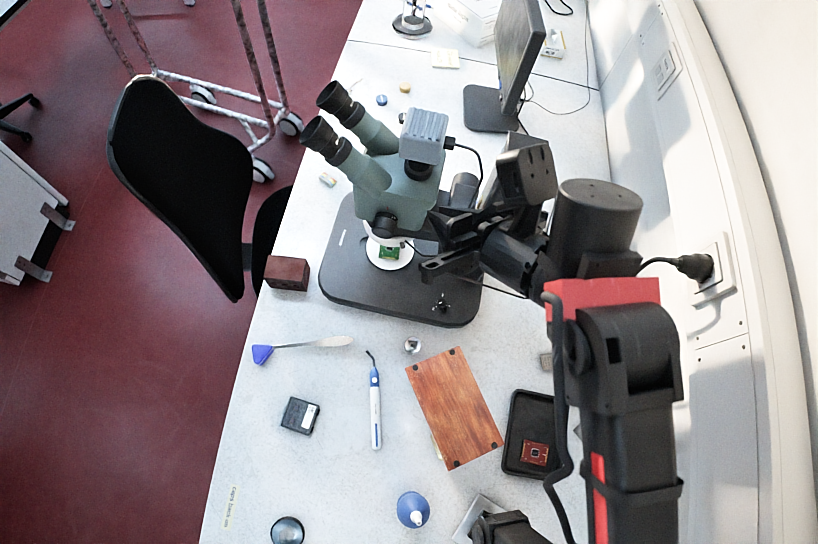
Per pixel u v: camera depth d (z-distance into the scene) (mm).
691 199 525
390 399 703
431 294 746
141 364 1377
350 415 686
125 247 1535
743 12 494
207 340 1436
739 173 452
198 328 1448
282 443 659
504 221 357
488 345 754
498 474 671
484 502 644
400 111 942
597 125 992
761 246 413
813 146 377
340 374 710
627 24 907
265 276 709
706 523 382
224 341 1441
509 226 347
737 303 413
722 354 424
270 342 719
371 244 770
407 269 760
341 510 629
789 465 320
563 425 264
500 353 750
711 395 429
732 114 496
